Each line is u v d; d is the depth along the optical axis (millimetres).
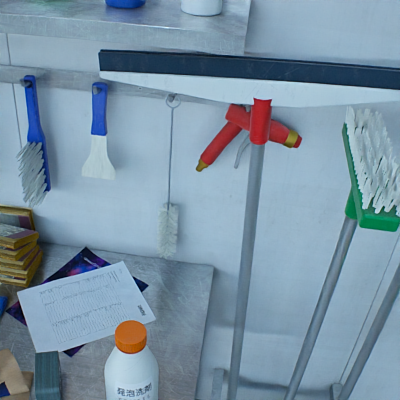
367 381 1561
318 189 1177
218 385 1556
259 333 1488
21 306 1190
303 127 1091
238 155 1091
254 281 1369
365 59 988
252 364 1577
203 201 1238
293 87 846
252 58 842
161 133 1145
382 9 928
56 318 1169
